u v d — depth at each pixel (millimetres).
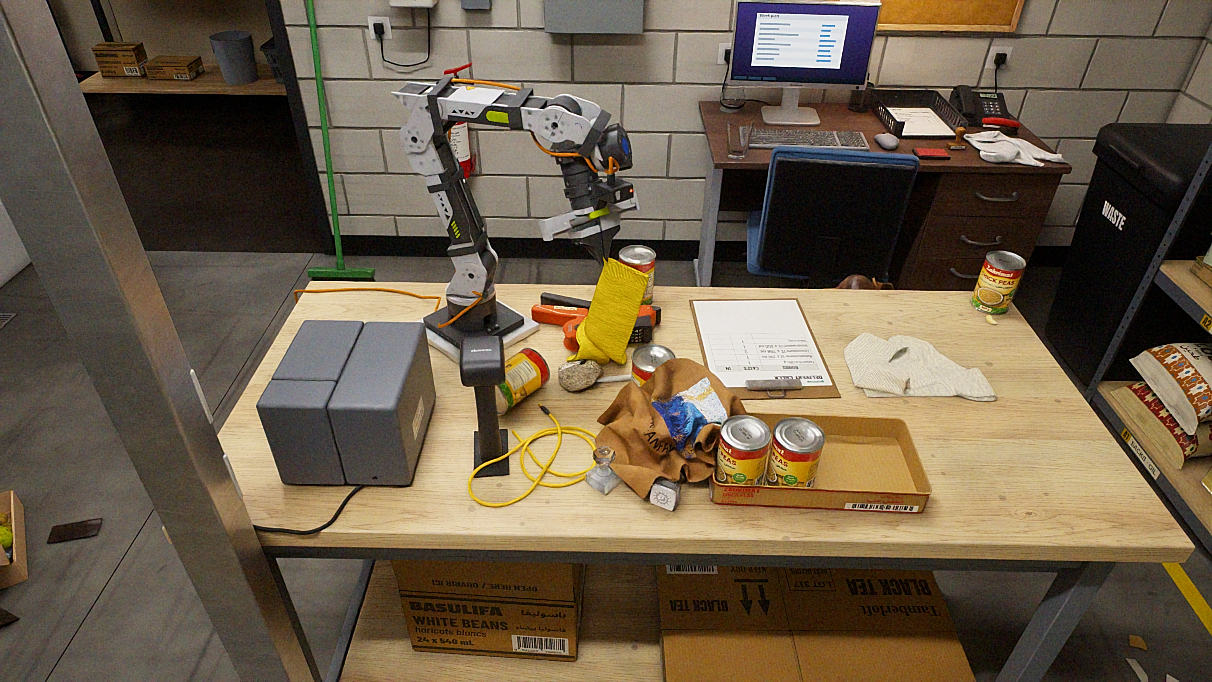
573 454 1246
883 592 1681
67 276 773
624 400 1272
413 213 3400
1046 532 1125
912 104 3027
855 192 2307
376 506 1154
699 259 3306
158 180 4147
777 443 1118
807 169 2283
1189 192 2221
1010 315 1578
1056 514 1153
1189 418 2255
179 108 5028
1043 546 1110
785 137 2719
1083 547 1110
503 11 2891
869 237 2400
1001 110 2887
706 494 1179
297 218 3810
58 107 688
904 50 2951
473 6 2837
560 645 1620
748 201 3149
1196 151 2367
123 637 1965
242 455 1237
